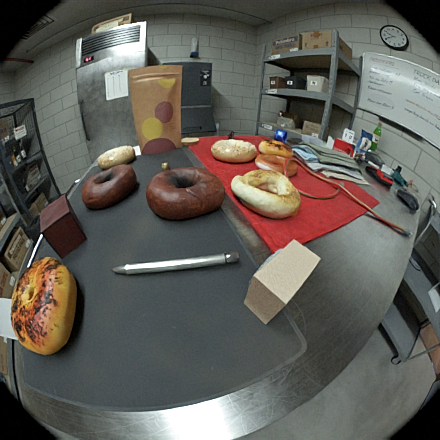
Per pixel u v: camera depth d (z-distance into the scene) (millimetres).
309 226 207
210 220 210
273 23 982
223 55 1526
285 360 88
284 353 93
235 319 117
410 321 497
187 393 68
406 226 228
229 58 1582
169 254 165
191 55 1355
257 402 65
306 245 186
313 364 84
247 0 580
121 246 168
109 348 83
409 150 547
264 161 326
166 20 873
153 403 57
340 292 134
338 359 82
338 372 72
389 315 616
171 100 363
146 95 315
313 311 122
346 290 134
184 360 89
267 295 92
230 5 713
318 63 829
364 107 766
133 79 273
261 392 72
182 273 149
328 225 210
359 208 257
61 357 57
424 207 527
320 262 166
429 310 262
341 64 647
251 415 56
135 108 335
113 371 69
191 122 1441
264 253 176
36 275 78
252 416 56
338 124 1096
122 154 345
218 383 77
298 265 101
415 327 432
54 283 83
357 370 490
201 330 109
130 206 228
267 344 100
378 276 142
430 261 474
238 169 340
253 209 222
